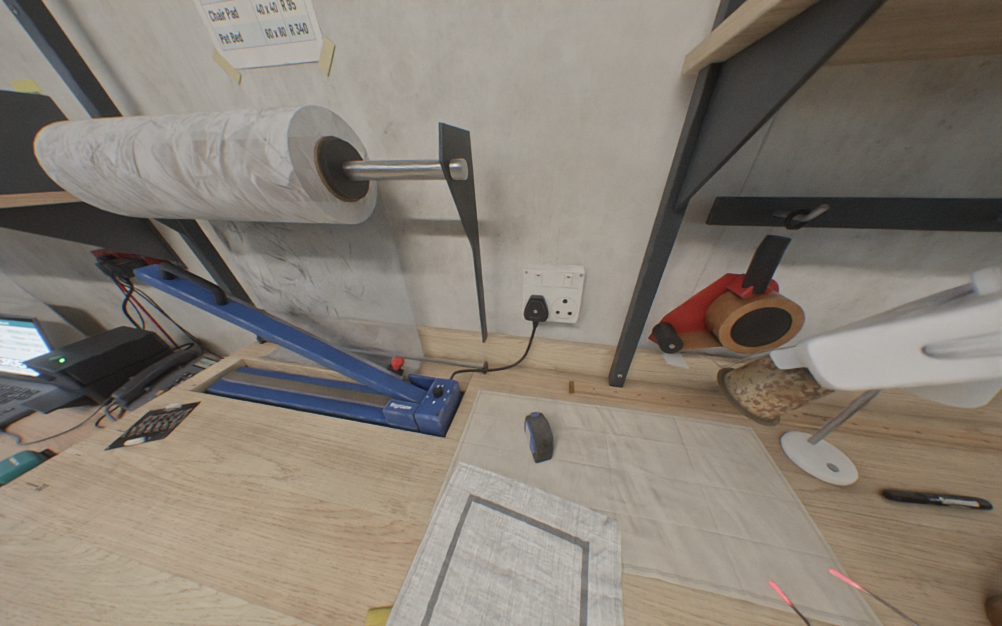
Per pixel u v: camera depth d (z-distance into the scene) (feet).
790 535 1.126
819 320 1.529
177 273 1.424
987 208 1.010
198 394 1.876
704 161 0.945
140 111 1.613
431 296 2.000
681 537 1.125
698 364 1.737
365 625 0.921
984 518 1.170
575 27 1.053
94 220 1.882
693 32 1.001
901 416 1.635
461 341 2.055
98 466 1.432
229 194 1.111
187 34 1.331
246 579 1.032
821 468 1.323
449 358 2.183
